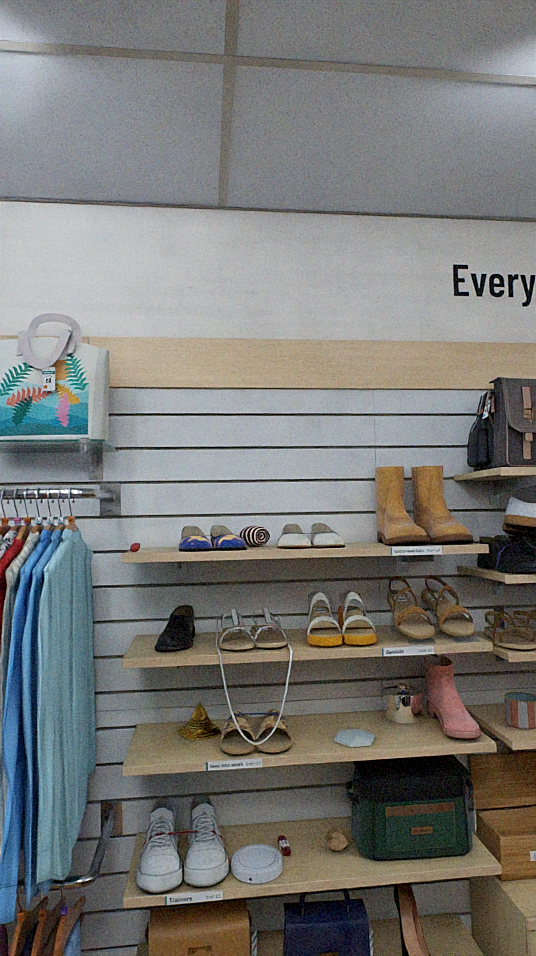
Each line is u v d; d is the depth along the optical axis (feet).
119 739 5.550
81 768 4.839
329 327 6.071
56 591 4.113
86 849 5.461
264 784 5.674
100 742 5.530
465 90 4.408
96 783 5.505
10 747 3.589
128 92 4.353
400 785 5.020
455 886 5.821
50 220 5.819
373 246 6.175
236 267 5.999
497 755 5.869
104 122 4.676
